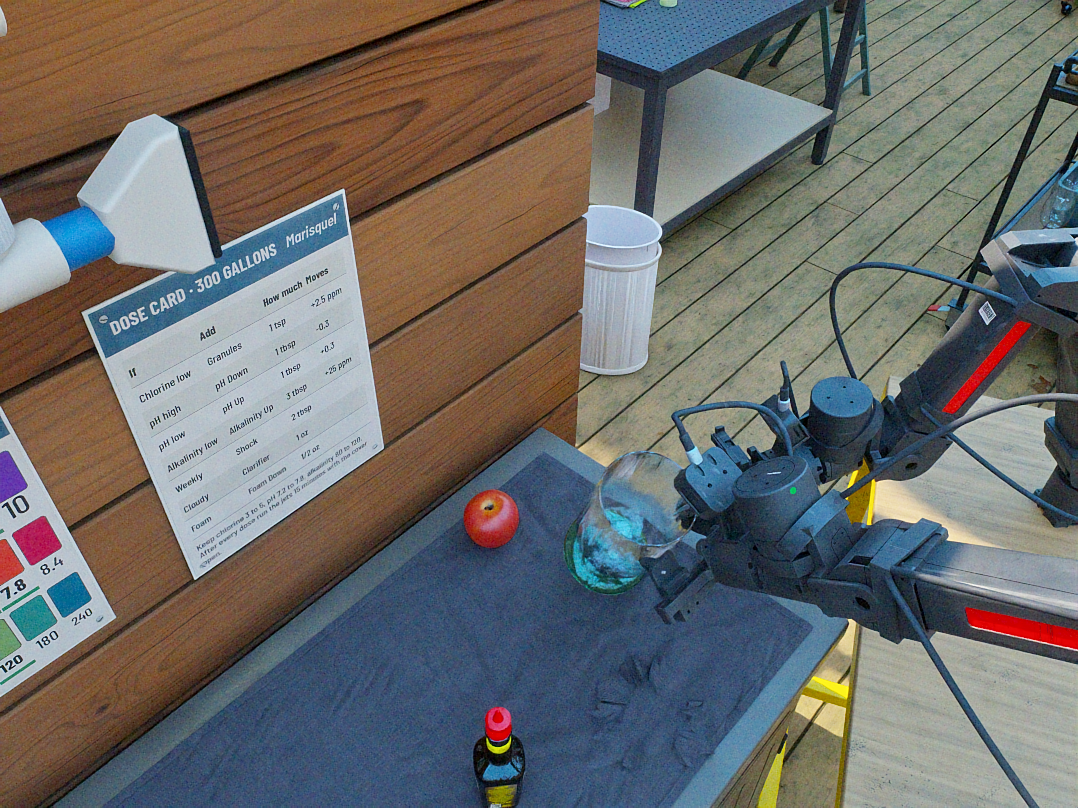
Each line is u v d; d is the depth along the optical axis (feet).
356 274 2.737
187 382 2.442
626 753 2.896
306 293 2.618
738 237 10.591
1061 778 2.808
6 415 2.097
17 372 2.067
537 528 3.583
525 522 3.605
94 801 2.785
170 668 2.955
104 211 1.770
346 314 2.785
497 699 3.041
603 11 9.033
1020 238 2.790
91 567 2.504
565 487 3.743
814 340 9.197
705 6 9.161
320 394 2.867
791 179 11.603
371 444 3.193
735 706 3.030
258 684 3.074
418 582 3.386
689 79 11.974
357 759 2.884
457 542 3.528
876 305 9.640
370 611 3.291
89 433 2.292
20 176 1.900
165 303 2.271
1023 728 2.928
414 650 3.175
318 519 3.177
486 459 3.869
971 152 12.182
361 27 2.336
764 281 9.943
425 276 2.996
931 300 9.715
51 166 1.933
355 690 3.060
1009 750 2.873
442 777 2.845
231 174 2.249
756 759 3.519
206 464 2.637
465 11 2.621
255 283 2.458
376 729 2.959
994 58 14.523
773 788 5.367
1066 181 9.149
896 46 14.852
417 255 2.917
